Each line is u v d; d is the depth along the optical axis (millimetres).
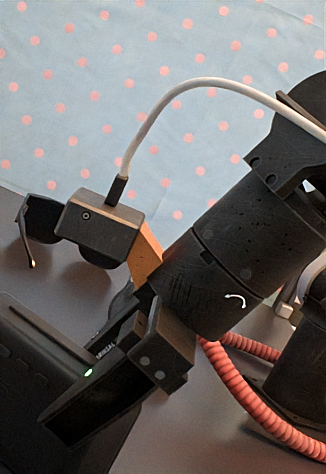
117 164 1296
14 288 867
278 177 450
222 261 467
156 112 470
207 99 1270
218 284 469
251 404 752
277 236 459
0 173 1309
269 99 422
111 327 546
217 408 789
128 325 462
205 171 1289
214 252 469
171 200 1300
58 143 1296
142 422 684
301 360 855
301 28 1243
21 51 1274
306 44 1247
